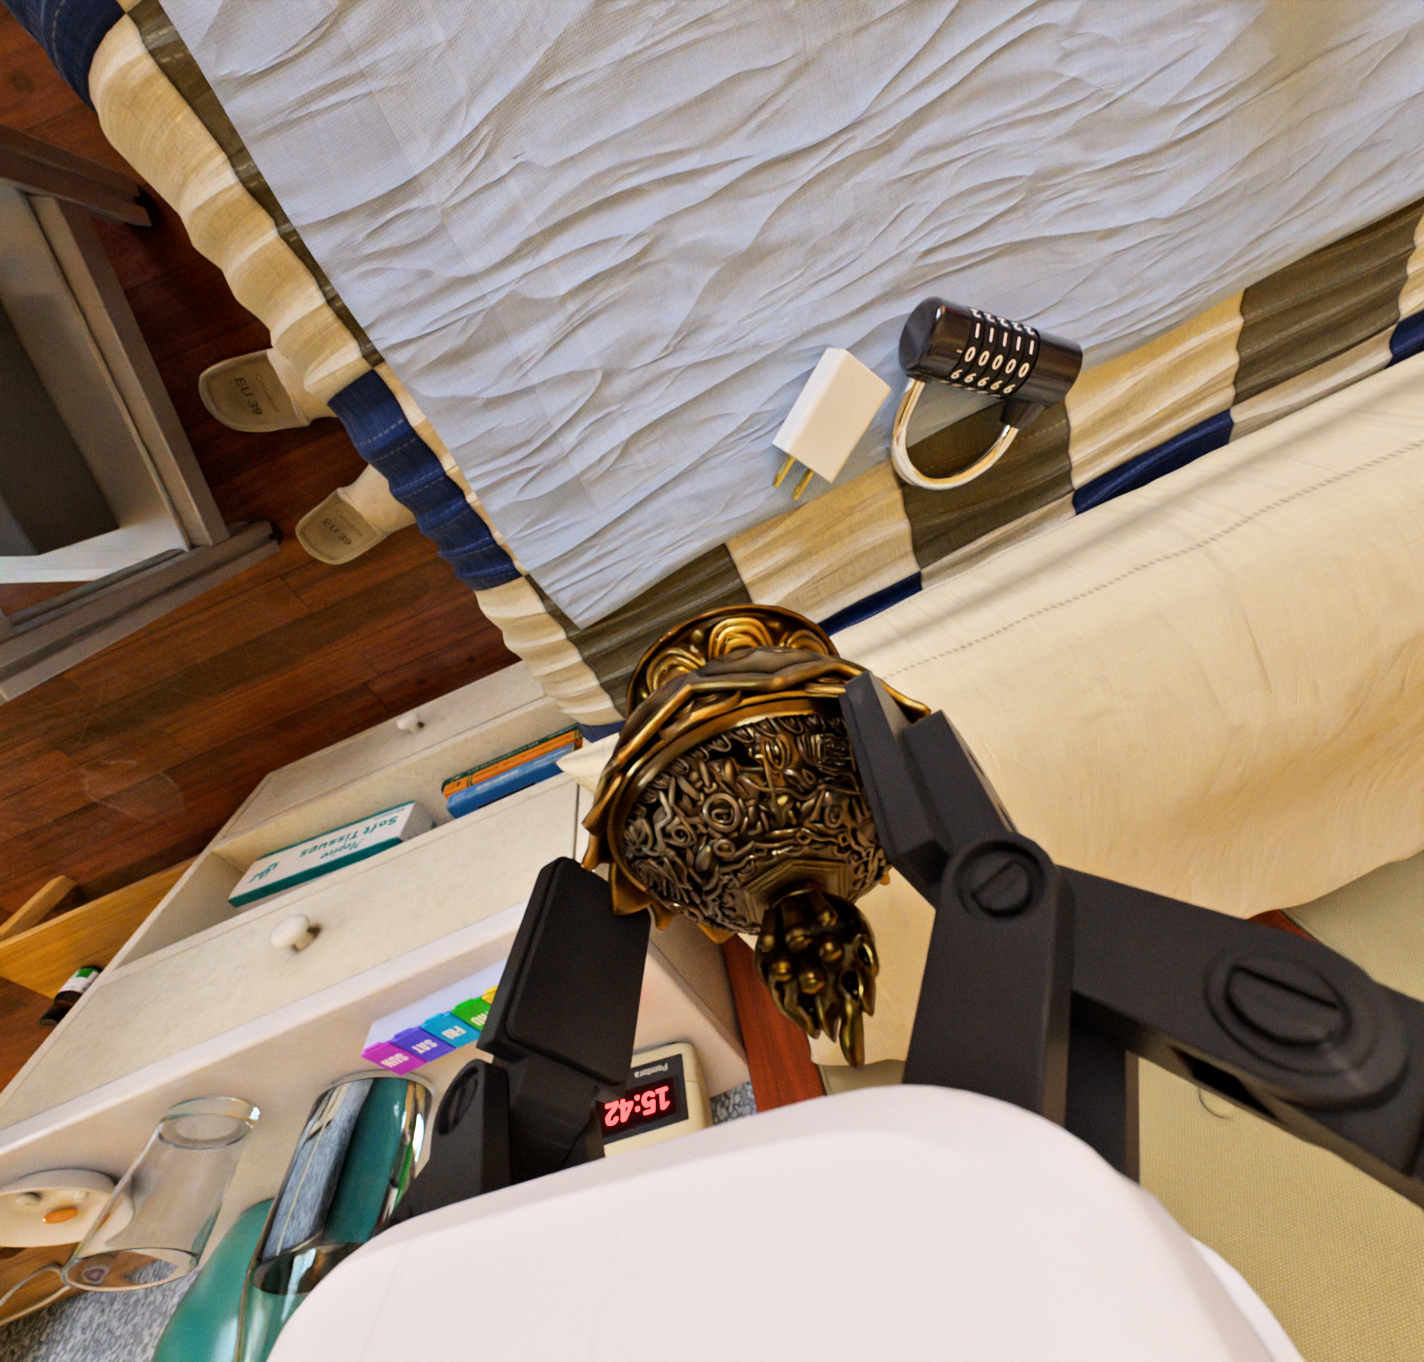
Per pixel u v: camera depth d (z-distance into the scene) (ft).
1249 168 0.827
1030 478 1.021
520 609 0.959
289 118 0.599
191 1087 1.347
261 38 0.567
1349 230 0.902
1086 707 0.764
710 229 0.728
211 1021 1.475
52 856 2.981
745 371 0.822
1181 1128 1.448
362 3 0.572
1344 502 0.759
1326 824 1.183
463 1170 0.257
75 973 2.754
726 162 0.697
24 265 1.540
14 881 3.009
